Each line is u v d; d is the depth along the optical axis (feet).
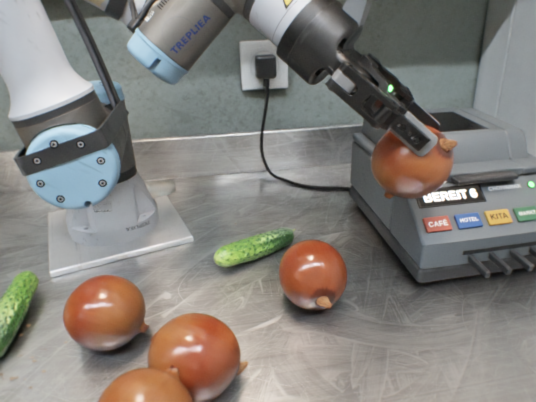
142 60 1.355
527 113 2.366
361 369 1.301
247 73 2.515
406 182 1.297
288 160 2.773
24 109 1.333
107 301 1.285
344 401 1.199
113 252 1.879
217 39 2.453
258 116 2.683
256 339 1.427
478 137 1.783
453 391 1.213
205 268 1.804
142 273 1.785
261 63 2.426
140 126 2.592
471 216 1.607
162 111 2.575
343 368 1.307
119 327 1.289
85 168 1.406
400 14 2.558
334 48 1.242
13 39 1.262
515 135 1.815
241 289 1.669
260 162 2.747
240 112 2.654
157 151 2.607
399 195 1.363
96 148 1.386
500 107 2.592
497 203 1.656
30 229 2.150
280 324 1.488
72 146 1.363
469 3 2.593
